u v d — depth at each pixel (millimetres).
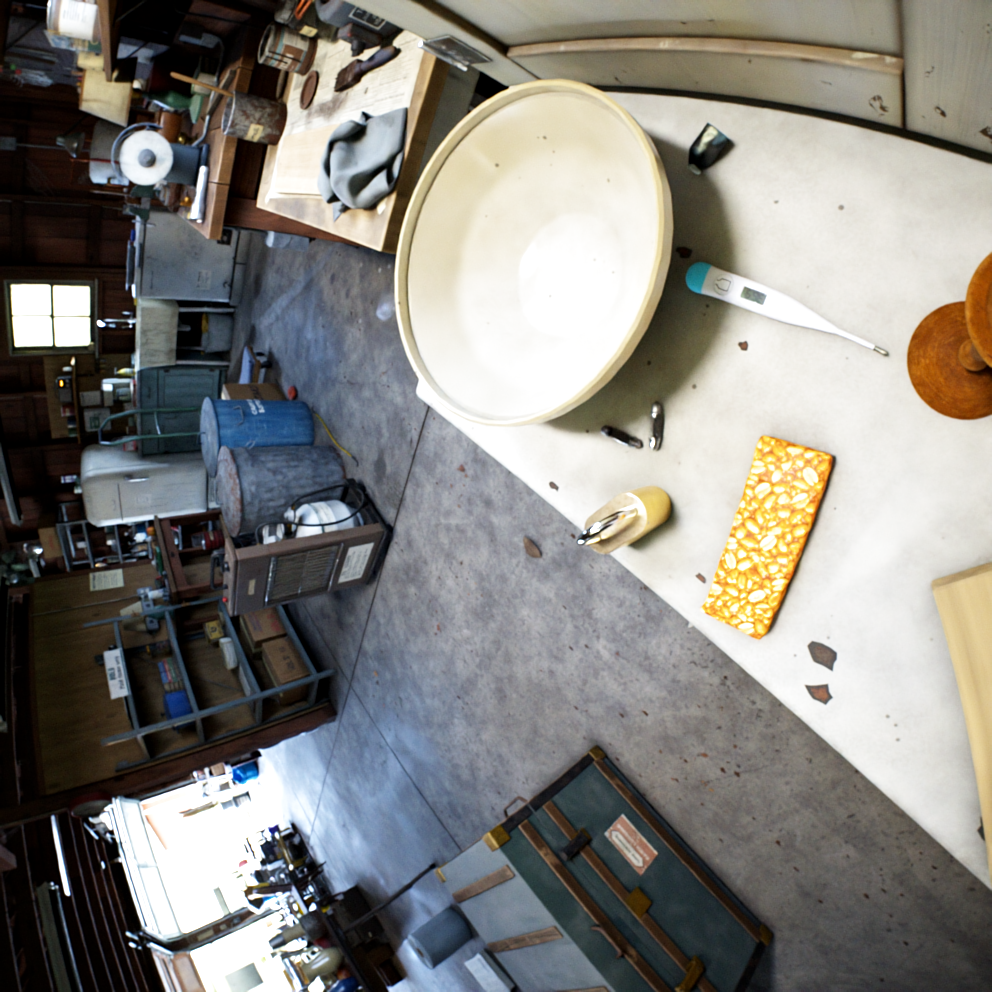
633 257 272
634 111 266
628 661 1246
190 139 1309
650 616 1185
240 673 2840
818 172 190
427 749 2151
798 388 222
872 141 164
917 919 583
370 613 2421
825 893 766
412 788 2335
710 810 1041
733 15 141
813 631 223
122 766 2164
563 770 1466
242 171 1114
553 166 293
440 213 345
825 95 157
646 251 253
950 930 520
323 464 2388
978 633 144
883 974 607
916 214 157
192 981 4709
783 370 227
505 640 1640
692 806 1085
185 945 5254
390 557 2192
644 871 995
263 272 3278
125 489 3975
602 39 212
